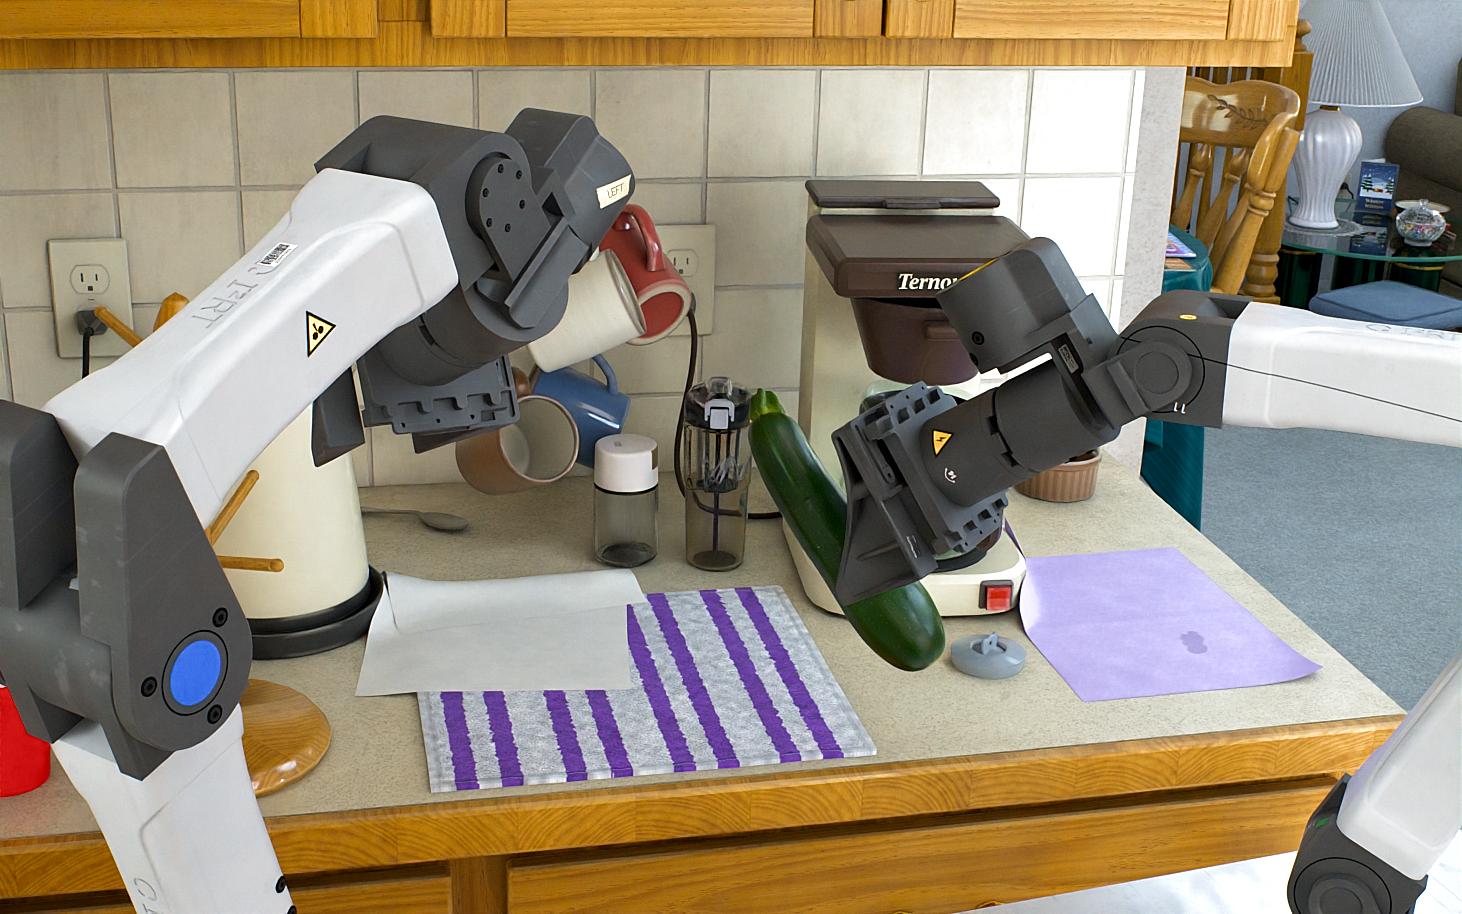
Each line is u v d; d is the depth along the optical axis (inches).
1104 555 69.02
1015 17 59.15
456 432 40.01
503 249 32.66
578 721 55.50
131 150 66.20
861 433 42.30
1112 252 76.68
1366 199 217.77
